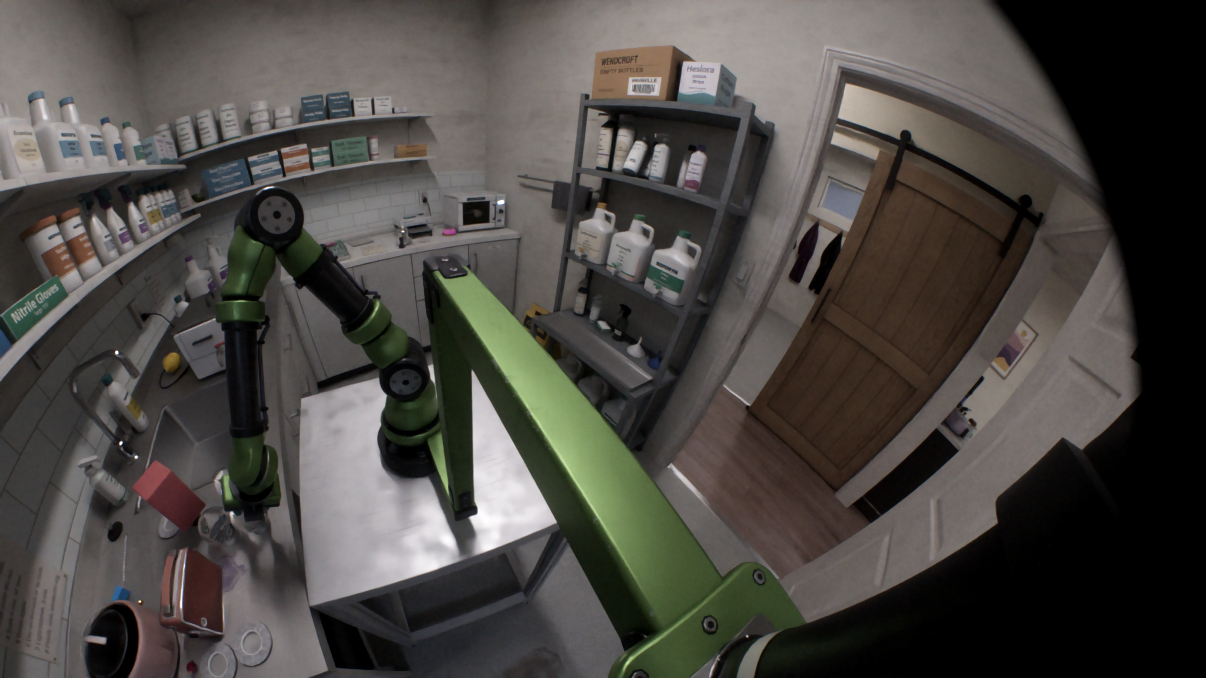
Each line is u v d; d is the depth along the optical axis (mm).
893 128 507
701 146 779
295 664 387
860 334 1181
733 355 1159
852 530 1324
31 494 281
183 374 932
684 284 1042
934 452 865
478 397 806
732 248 946
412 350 510
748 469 1742
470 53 1452
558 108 1340
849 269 1119
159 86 720
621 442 106
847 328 1250
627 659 58
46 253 295
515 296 2552
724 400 2232
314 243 336
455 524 564
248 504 385
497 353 143
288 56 1017
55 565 290
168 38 552
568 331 1642
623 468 99
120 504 527
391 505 587
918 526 434
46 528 298
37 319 272
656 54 628
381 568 498
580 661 1068
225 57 829
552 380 129
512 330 157
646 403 1419
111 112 500
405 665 1052
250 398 323
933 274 655
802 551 1296
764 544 1365
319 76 1197
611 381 1377
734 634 58
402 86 1470
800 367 1643
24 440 289
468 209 2230
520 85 1450
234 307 277
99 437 558
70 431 445
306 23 911
